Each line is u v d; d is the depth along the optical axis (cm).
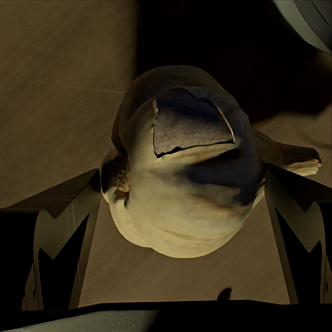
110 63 28.9
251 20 29.4
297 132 31.2
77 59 28.6
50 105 28.9
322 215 20.4
